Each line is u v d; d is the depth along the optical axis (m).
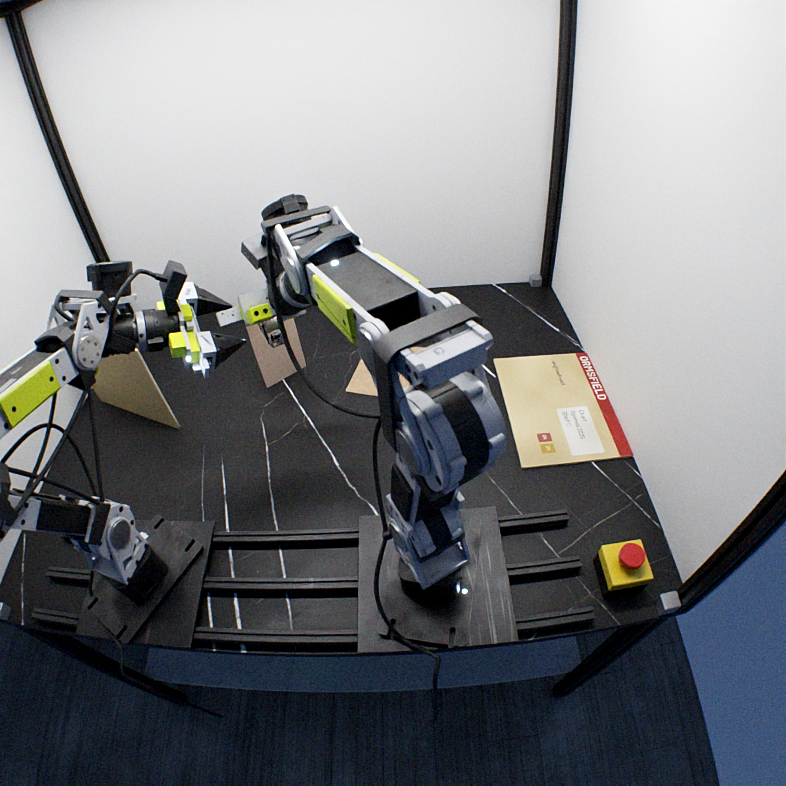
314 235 0.551
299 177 1.034
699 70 0.450
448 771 1.076
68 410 0.989
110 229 1.082
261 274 1.218
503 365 1.015
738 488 0.500
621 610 0.618
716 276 0.518
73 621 0.629
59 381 0.476
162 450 0.921
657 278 0.674
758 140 0.385
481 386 0.358
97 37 0.739
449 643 0.593
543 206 1.100
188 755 1.116
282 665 1.135
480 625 0.607
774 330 0.419
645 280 0.715
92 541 0.528
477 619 0.614
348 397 0.991
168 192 1.030
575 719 1.139
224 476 0.863
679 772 0.960
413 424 0.351
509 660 1.103
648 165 0.639
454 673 1.094
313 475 0.852
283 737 1.169
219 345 0.641
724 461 0.531
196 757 1.113
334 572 0.711
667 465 0.688
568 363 1.004
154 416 0.973
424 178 1.049
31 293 0.864
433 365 0.311
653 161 0.621
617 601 0.629
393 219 1.124
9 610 0.650
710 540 0.560
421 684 1.080
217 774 1.079
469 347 0.322
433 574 0.584
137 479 0.869
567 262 1.089
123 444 0.941
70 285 1.008
